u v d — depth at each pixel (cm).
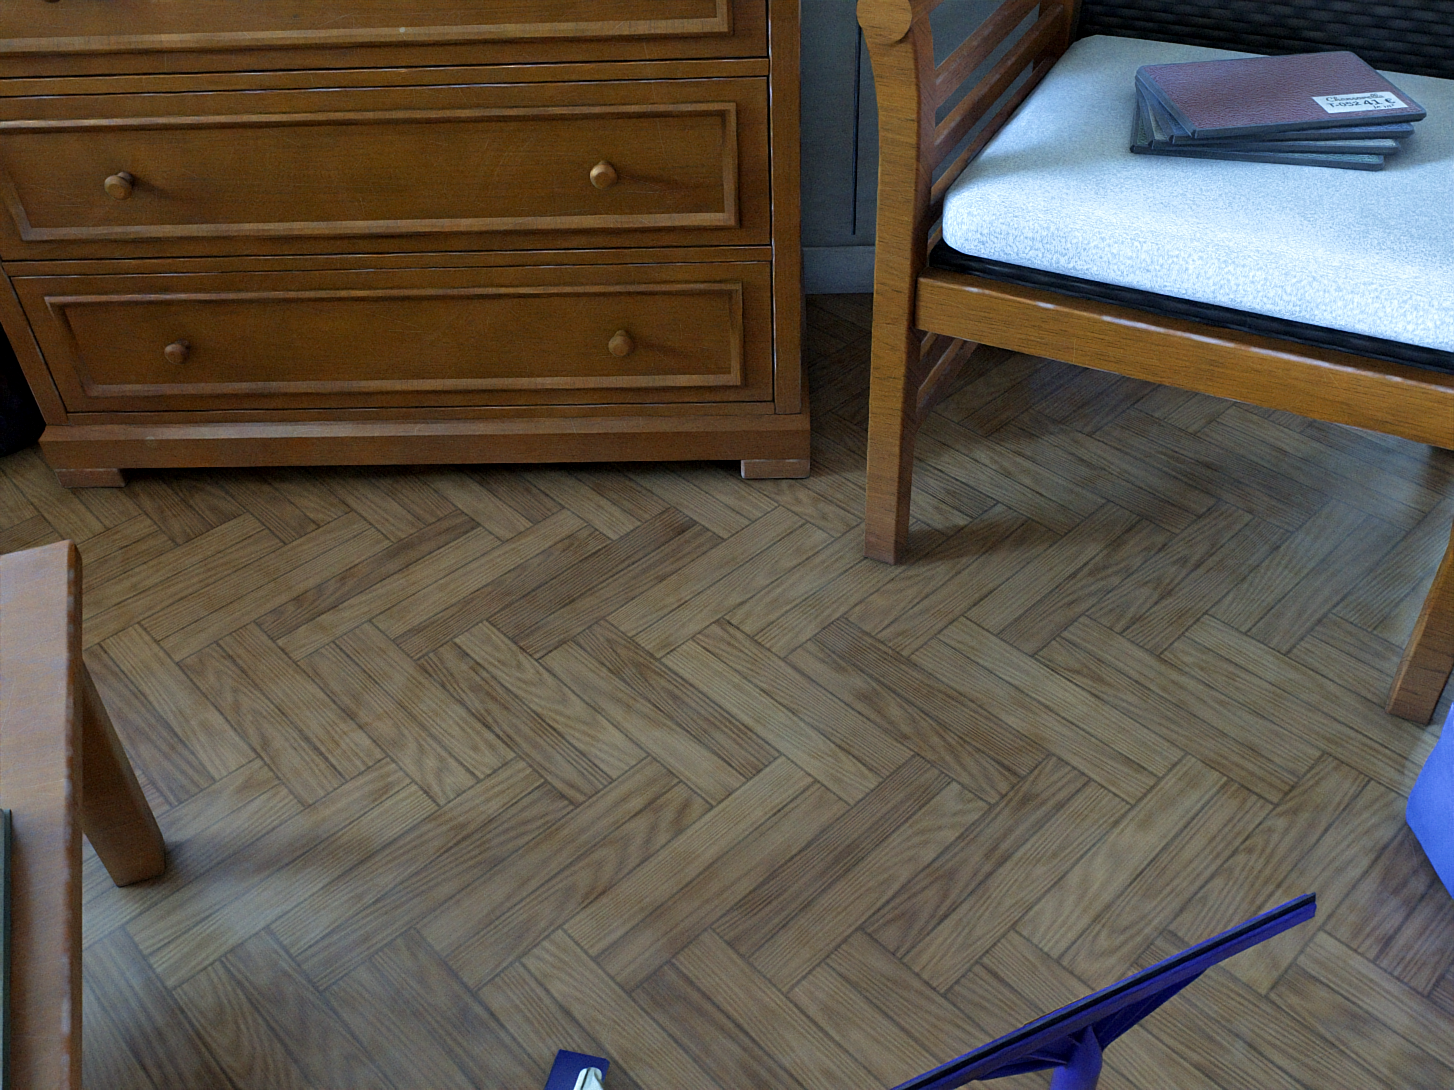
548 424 151.5
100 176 133.9
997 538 145.4
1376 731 122.6
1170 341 112.7
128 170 133.4
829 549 145.1
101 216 136.7
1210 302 109.3
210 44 124.3
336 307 142.9
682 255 137.7
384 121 128.8
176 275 140.9
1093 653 131.5
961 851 114.1
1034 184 113.8
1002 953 106.5
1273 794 117.5
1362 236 104.3
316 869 115.2
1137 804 117.2
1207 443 157.1
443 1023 103.6
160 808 121.0
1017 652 132.0
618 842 116.2
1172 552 142.6
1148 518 147.1
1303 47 136.4
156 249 139.0
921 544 145.1
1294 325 109.6
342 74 126.3
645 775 121.8
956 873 112.4
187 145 131.5
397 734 126.8
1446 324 101.1
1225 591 137.6
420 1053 101.8
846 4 162.2
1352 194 109.1
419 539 149.0
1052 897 110.3
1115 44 137.5
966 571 141.5
